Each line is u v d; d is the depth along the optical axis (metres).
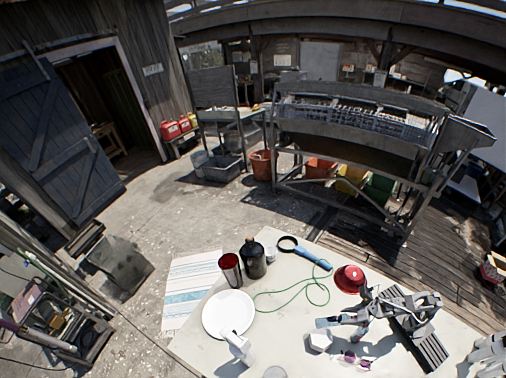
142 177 2.952
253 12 1.840
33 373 1.521
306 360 0.764
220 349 0.779
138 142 3.466
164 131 2.571
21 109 0.968
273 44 3.338
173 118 2.655
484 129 1.072
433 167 1.699
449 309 1.836
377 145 1.428
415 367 0.749
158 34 1.489
